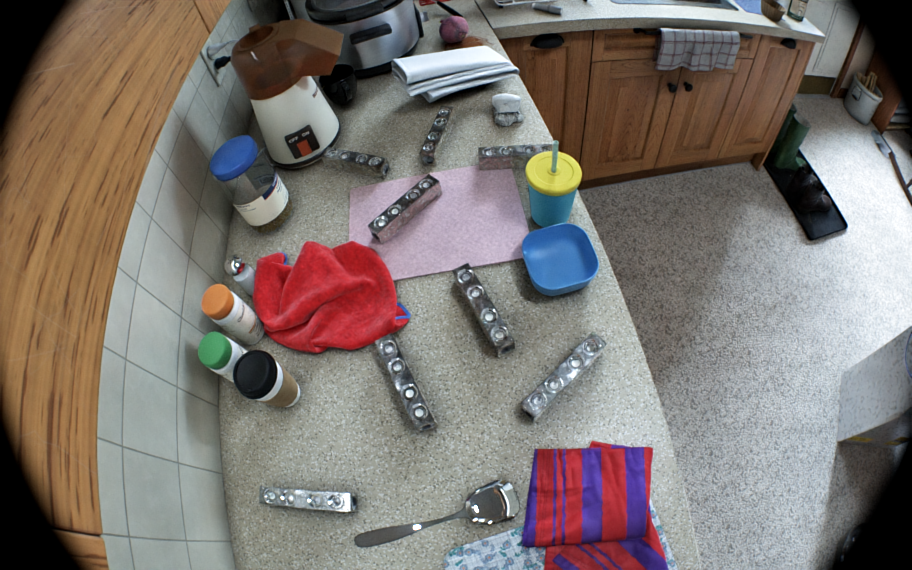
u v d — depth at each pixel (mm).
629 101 1338
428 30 1024
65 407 60
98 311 80
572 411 533
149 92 111
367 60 873
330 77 868
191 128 642
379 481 515
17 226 53
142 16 101
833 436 1137
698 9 1030
